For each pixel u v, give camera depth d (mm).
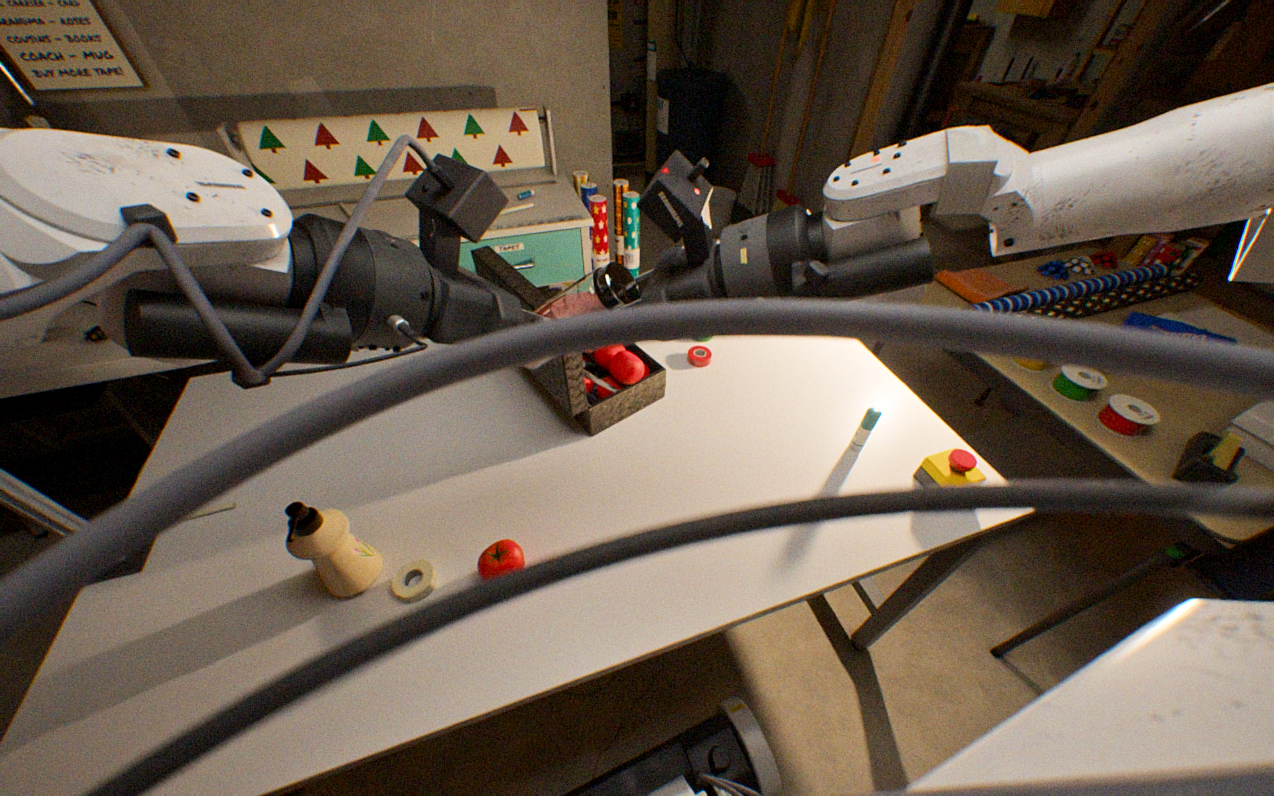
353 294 305
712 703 1192
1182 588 1449
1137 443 914
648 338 76
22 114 1055
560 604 638
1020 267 1413
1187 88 2309
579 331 75
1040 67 4123
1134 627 1360
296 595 635
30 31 995
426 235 367
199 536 692
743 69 2717
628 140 3902
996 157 286
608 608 636
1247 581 981
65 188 191
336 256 285
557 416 886
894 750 1133
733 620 630
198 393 900
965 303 1259
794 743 1137
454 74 1306
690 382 966
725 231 409
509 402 908
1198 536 800
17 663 1207
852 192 335
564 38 1336
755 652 1280
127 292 251
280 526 707
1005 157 299
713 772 918
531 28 1295
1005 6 4049
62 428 1591
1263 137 246
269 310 268
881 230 345
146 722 530
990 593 1419
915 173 312
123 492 1575
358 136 1142
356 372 956
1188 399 1011
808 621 1343
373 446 821
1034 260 1449
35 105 1062
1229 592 971
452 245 372
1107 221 293
